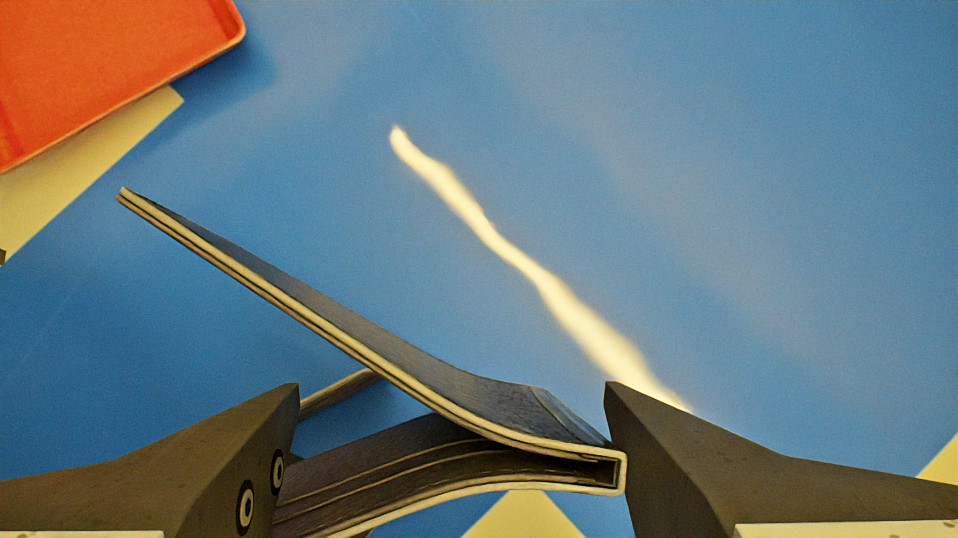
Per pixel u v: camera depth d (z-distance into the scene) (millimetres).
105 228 401
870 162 383
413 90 404
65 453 381
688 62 398
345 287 388
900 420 360
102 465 90
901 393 363
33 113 406
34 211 405
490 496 365
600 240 384
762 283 376
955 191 378
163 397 383
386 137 400
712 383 369
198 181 402
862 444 360
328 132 403
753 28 399
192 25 410
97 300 394
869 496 81
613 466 117
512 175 393
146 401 383
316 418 377
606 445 119
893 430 360
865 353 367
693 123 392
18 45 413
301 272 390
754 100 392
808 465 90
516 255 385
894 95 388
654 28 402
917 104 387
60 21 415
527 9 409
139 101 413
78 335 391
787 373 367
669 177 388
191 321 389
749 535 71
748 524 73
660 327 375
